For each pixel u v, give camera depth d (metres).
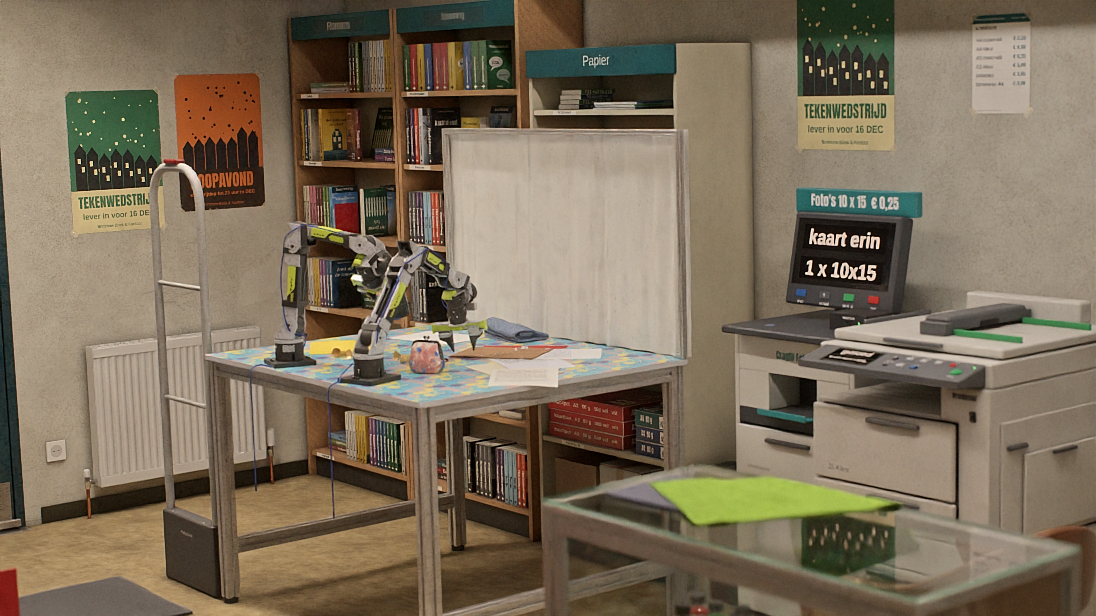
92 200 7.318
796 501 3.195
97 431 7.317
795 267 5.614
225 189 7.708
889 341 4.849
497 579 6.292
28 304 7.180
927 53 5.460
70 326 7.304
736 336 5.541
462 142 6.497
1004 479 4.610
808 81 5.856
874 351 4.839
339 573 6.425
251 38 7.729
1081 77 5.038
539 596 5.333
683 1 6.286
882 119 5.625
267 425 7.945
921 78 5.488
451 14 6.851
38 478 7.270
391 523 7.139
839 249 5.477
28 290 7.175
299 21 7.740
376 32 7.274
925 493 4.713
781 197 6.009
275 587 6.267
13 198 7.102
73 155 7.248
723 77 5.973
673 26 6.340
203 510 7.447
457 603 6.014
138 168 7.438
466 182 6.512
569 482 6.526
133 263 7.461
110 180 7.361
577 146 5.972
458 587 6.205
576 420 6.479
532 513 6.771
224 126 7.679
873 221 5.383
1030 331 4.875
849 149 5.746
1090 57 5.008
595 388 5.409
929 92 5.469
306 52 7.861
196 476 7.737
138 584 6.317
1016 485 4.646
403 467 7.488
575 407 6.471
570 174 6.021
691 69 5.875
